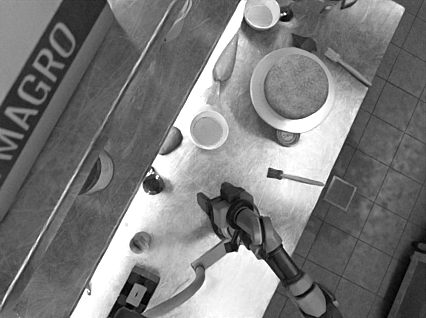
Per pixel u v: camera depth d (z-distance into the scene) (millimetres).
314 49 1084
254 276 1013
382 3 1135
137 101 589
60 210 235
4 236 223
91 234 563
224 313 995
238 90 1055
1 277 221
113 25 243
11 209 225
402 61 2118
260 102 946
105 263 970
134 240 980
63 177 230
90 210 566
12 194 218
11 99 169
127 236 983
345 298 1954
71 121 234
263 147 1049
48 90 200
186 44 607
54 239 556
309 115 913
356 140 2041
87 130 235
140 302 919
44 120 212
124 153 580
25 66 167
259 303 1008
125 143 581
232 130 1043
